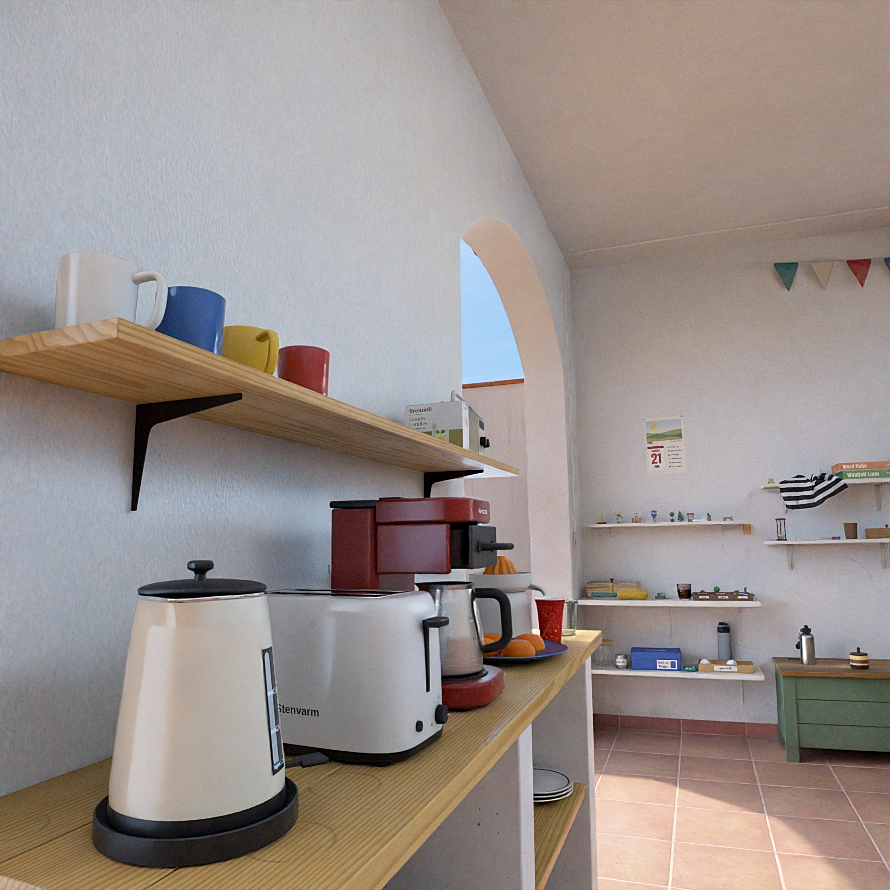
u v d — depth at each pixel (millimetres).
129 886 482
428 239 1949
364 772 737
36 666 709
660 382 4179
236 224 1095
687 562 3986
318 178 1361
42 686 714
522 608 1654
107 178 843
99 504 805
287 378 1002
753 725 3738
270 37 1219
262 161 1175
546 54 2446
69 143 789
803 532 3783
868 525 3669
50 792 667
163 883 488
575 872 1686
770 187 3404
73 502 770
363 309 1521
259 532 1105
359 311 1501
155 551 886
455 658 1035
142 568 862
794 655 3716
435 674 847
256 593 611
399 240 1744
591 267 4433
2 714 667
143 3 914
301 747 783
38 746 702
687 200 3546
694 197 3514
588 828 1689
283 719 797
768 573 3821
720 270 4135
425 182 1956
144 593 585
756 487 3904
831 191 3437
